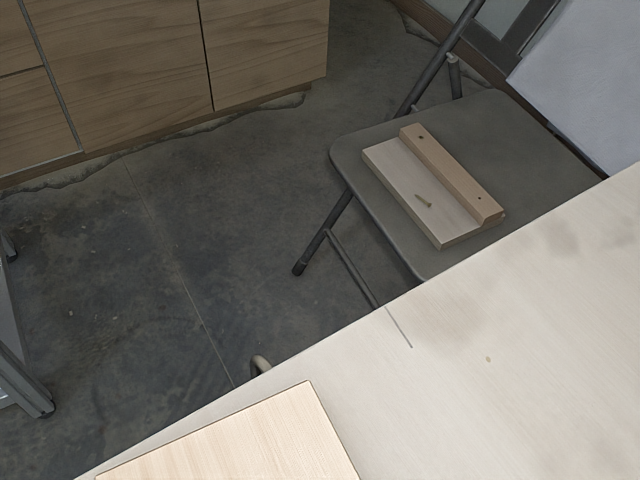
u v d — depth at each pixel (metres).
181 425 0.232
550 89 0.807
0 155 1.260
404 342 0.259
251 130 1.603
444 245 0.779
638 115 0.711
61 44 1.149
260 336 1.188
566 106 0.788
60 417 1.067
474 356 0.255
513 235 0.301
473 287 0.279
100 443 1.038
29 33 1.101
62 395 1.094
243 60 1.415
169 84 1.354
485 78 1.780
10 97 1.175
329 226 1.191
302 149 1.558
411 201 0.821
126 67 1.263
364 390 0.243
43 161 1.330
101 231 1.356
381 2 2.076
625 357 0.256
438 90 1.745
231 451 0.207
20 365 0.946
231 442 0.209
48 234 1.346
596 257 0.293
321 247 1.343
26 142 1.270
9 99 1.177
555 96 0.801
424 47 1.895
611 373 0.251
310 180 1.483
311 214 1.408
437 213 0.807
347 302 1.247
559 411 0.239
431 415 0.237
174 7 1.217
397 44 1.902
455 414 0.238
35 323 1.193
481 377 0.249
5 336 1.020
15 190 1.434
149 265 1.297
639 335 0.264
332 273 1.296
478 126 0.961
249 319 1.214
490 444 0.230
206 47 1.332
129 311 1.218
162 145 1.554
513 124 0.967
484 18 1.702
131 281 1.267
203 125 1.606
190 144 1.559
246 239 1.352
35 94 1.199
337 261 1.318
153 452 0.206
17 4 1.051
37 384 1.009
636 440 0.232
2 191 1.430
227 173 1.491
